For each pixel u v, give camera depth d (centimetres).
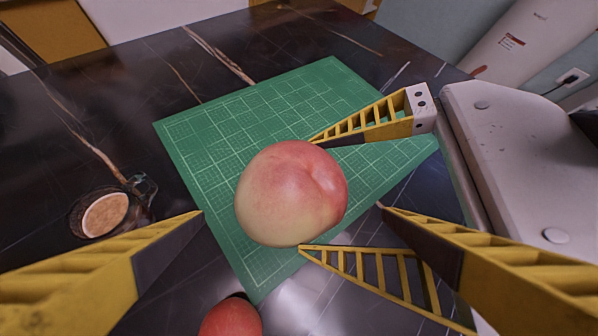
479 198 8.7
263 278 30.4
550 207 6.8
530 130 8.2
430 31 136.4
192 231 8.6
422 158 45.8
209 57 56.3
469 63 104.8
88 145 38.6
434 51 141.2
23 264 28.2
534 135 8.0
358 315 29.6
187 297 28.5
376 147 45.9
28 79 45.3
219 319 22.3
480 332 6.5
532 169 7.5
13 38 58.5
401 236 8.0
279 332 27.6
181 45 57.7
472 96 10.0
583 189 6.6
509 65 91.8
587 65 97.5
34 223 31.0
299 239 11.1
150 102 45.7
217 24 65.4
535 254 5.0
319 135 15.1
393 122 12.1
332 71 58.7
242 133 43.8
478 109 9.6
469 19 119.2
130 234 6.9
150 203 34.5
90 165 36.7
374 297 31.0
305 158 11.3
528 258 5.0
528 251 5.0
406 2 137.1
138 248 5.7
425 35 139.8
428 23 134.8
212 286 29.5
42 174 34.9
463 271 5.3
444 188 42.7
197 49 57.5
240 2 75.6
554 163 7.3
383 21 154.4
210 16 72.0
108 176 36.0
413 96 12.2
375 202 39.2
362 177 41.4
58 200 33.0
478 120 9.3
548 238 6.4
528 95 8.9
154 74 50.5
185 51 56.5
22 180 34.0
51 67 47.9
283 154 11.1
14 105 41.4
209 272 30.3
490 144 8.6
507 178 7.7
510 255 5.0
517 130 8.4
